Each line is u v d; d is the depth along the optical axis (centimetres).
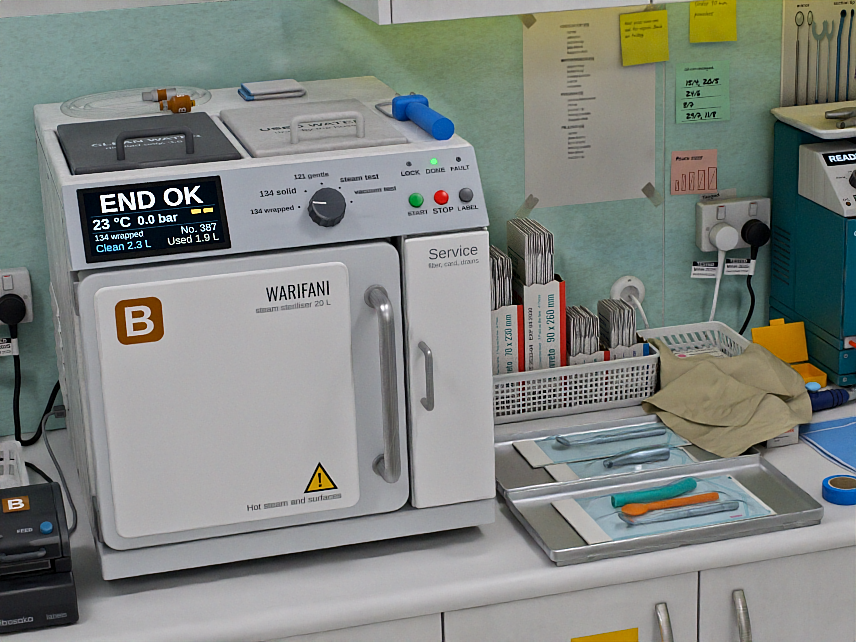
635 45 272.2
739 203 281.7
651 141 277.9
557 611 219.6
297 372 209.4
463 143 214.0
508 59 267.9
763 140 283.1
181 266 202.7
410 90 265.2
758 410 251.9
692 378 262.3
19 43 248.2
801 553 225.1
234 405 208.4
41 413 264.2
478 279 212.4
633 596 221.9
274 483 212.6
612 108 274.3
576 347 263.1
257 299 205.5
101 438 205.9
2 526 206.3
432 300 211.6
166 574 218.5
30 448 258.9
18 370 256.5
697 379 262.4
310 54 259.7
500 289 258.1
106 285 200.9
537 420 262.6
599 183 277.5
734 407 256.2
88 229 200.7
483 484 220.4
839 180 263.8
